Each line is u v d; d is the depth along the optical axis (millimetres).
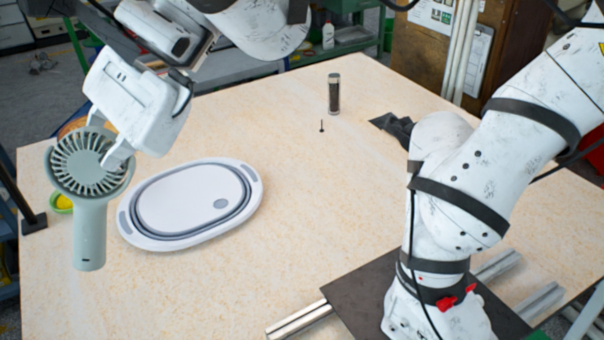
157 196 1099
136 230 1006
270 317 846
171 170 1194
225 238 1020
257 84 1667
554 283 850
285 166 1239
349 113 1467
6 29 4122
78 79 3769
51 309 875
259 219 1068
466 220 492
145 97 444
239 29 406
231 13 379
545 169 1188
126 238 994
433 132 608
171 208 1061
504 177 499
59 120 3199
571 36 471
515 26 1725
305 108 1505
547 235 993
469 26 1564
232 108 1522
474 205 489
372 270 885
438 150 572
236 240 1014
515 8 1657
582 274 901
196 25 456
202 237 986
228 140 1358
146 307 873
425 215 538
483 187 497
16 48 4308
